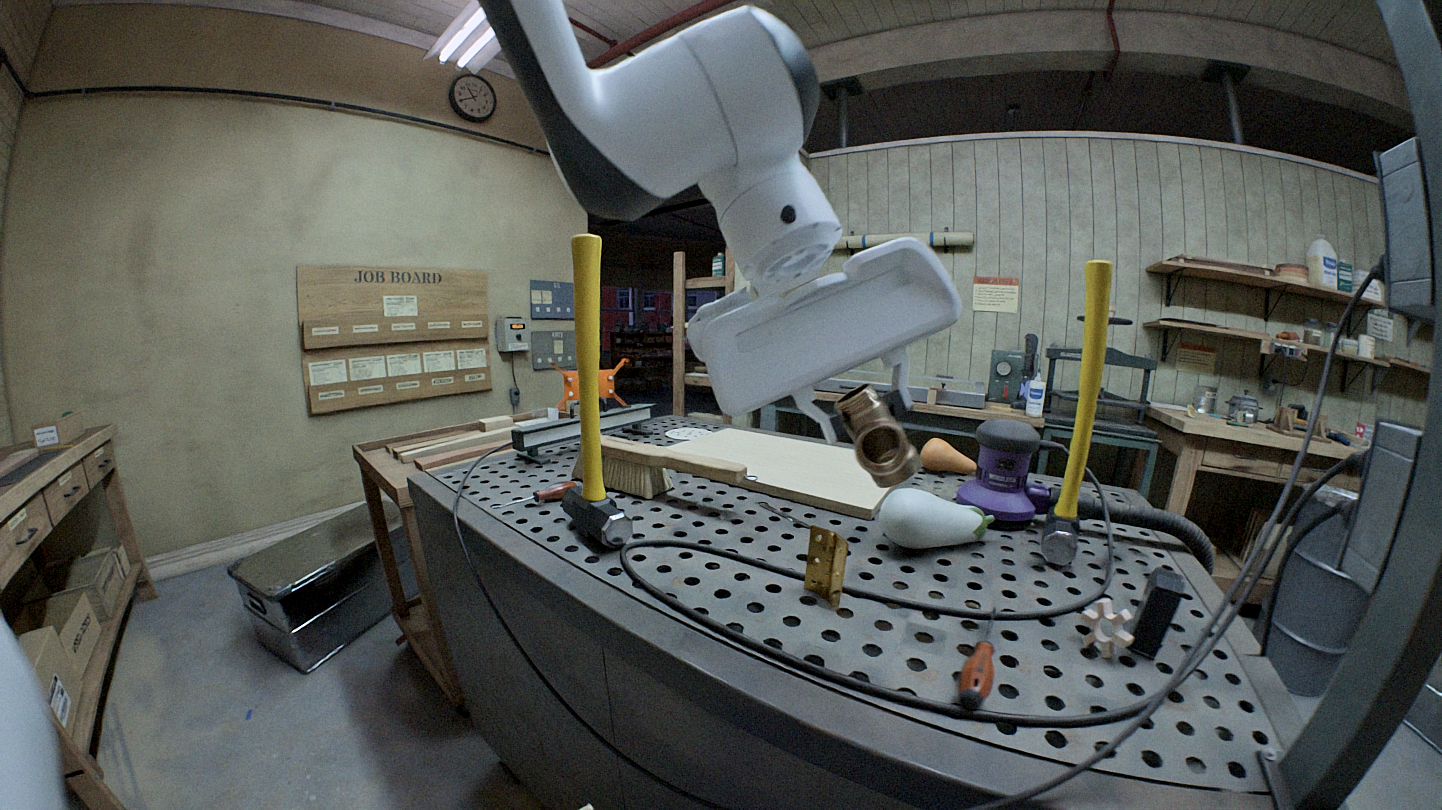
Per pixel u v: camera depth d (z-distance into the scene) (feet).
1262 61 2.366
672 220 24.188
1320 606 1.782
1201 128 5.853
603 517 1.637
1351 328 2.496
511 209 9.205
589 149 0.722
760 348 1.000
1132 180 4.933
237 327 5.120
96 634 1.932
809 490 2.168
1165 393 5.248
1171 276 4.864
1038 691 0.827
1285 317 3.507
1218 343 4.481
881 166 7.717
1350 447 2.102
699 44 0.656
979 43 5.732
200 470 4.786
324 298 6.298
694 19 6.937
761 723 0.932
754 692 0.954
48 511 1.432
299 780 2.240
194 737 2.087
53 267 2.184
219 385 4.982
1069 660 0.904
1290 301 3.382
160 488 4.181
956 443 7.826
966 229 7.011
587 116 0.678
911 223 7.622
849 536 1.785
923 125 10.640
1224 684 0.602
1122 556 1.376
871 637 1.137
